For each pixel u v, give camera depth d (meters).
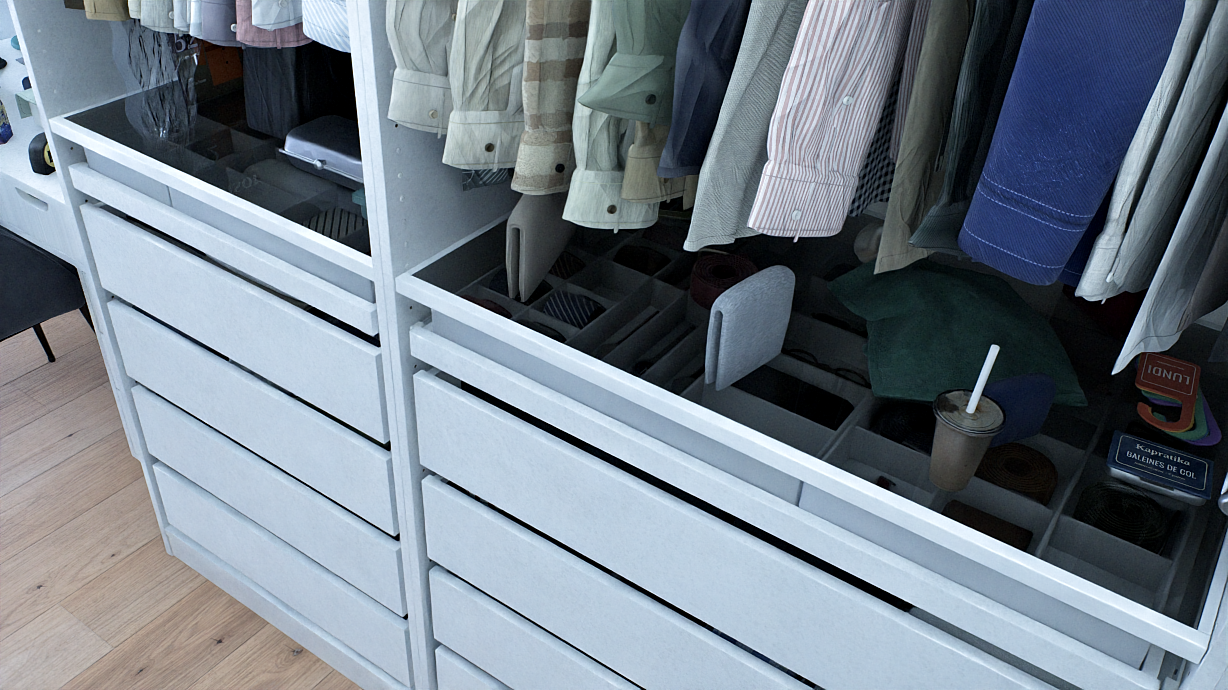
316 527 1.790
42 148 1.970
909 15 0.934
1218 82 0.820
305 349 1.539
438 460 1.472
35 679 1.980
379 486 1.601
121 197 1.644
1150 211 0.865
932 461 1.052
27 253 2.086
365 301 1.420
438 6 1.111
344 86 1.656
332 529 1.759
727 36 0.940
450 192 1.361
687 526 1.230
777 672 1.280
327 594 1.890
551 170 1.085
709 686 1.353
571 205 1.081
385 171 1.244
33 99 2.095
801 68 0.869
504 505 1.430
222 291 1.599
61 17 1.617
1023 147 0.813
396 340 1.388
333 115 1.593
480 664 1.681
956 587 1.053
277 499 1.826
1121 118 0.776
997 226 0.852
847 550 1.100
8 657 2.016
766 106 0.985
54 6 1.602
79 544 2.257
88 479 2.418
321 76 1.609
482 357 1.330
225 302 1.610
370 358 1.451
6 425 2.555
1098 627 0.990
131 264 1.730
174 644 2.059
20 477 2.413
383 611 1.811
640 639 1.392
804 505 1.136
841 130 0.940
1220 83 0.824
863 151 0.974
